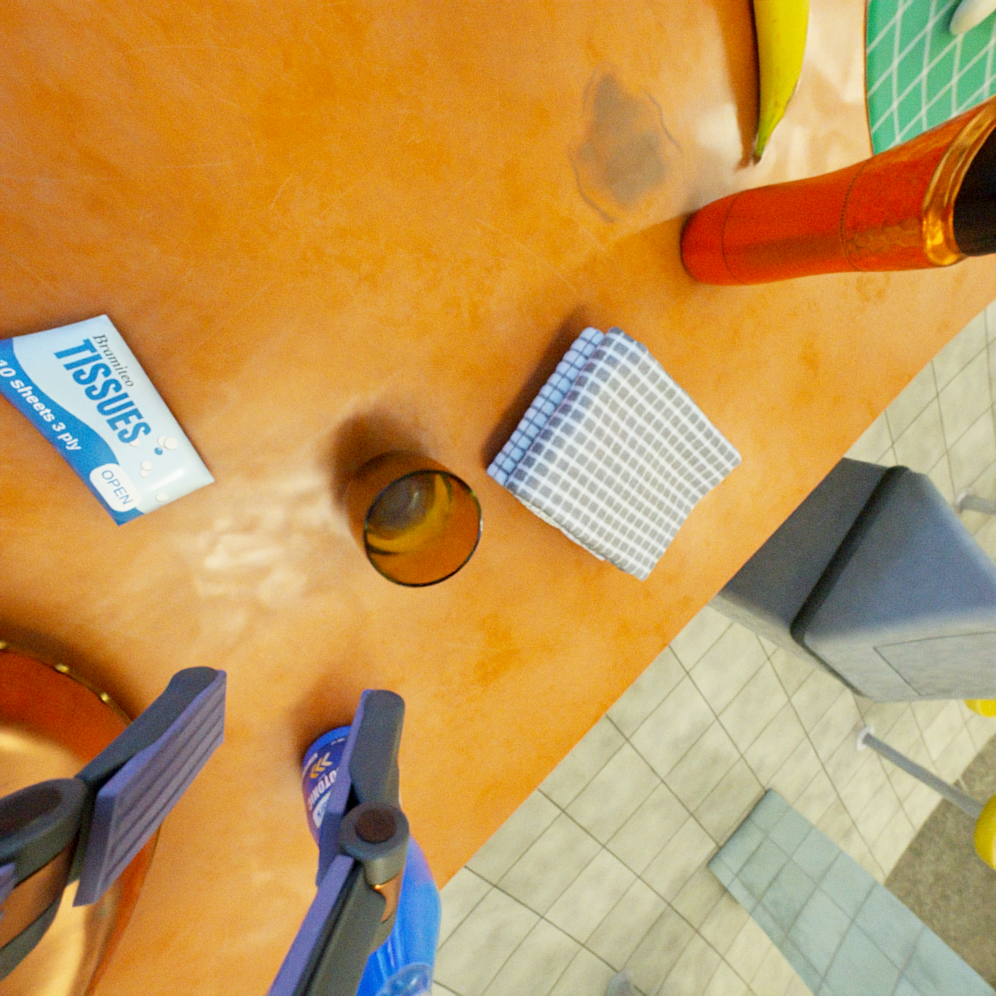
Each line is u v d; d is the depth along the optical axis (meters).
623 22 0.393
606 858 1.884
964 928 3.544
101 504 0.311
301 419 0.360
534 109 0.379
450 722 0.482
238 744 0.397
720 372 0.525
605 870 1.900
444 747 0.486
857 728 2.533
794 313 0.552
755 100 0.463
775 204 0.382
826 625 0.924
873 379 0.643
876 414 0.664
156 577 0.344
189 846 0.400
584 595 0.518
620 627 0.551
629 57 0.402
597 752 1.718
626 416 0.403
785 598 0.999
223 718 0.156
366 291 0.359
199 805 0.395
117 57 0.284
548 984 1.903
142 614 0.346
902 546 0.901
